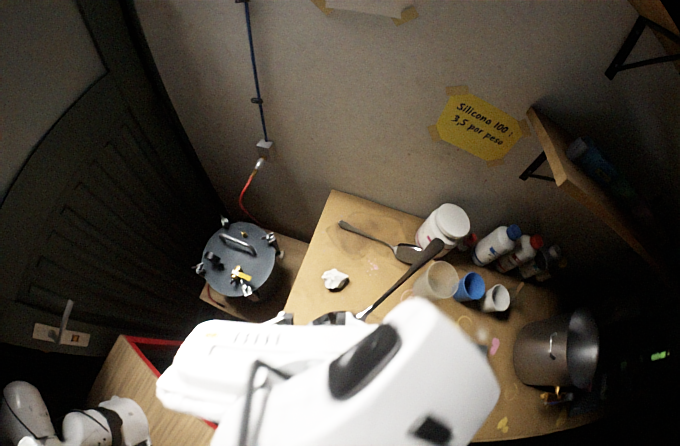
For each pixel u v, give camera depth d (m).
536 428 0.358
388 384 0.051
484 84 0.283
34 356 0.592
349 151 0.540
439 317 0.060
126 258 0.558
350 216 0.646
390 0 0.223
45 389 0.593
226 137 0.623
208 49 0.365
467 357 0.058
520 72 0.231
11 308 0.150
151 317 0.706
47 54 0.130
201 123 0.592
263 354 0.138
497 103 0.299
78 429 0.167
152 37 0.331
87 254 0.396
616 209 0.180
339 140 0.519
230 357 0.129
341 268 0.577
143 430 0.340
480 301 0.533
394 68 0.327
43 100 0.174
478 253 0.574
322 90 0.412
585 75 0.160
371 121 0.444
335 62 0.350
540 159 0.333
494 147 0.375
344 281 0.542
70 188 0.318
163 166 0.659
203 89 0.472
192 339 0.139
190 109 0.546
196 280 1.032
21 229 0.187
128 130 0.454
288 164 0.656
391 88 0.363
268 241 0.715
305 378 0.072
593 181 0.196
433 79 0.317
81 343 0.351
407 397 0.052
